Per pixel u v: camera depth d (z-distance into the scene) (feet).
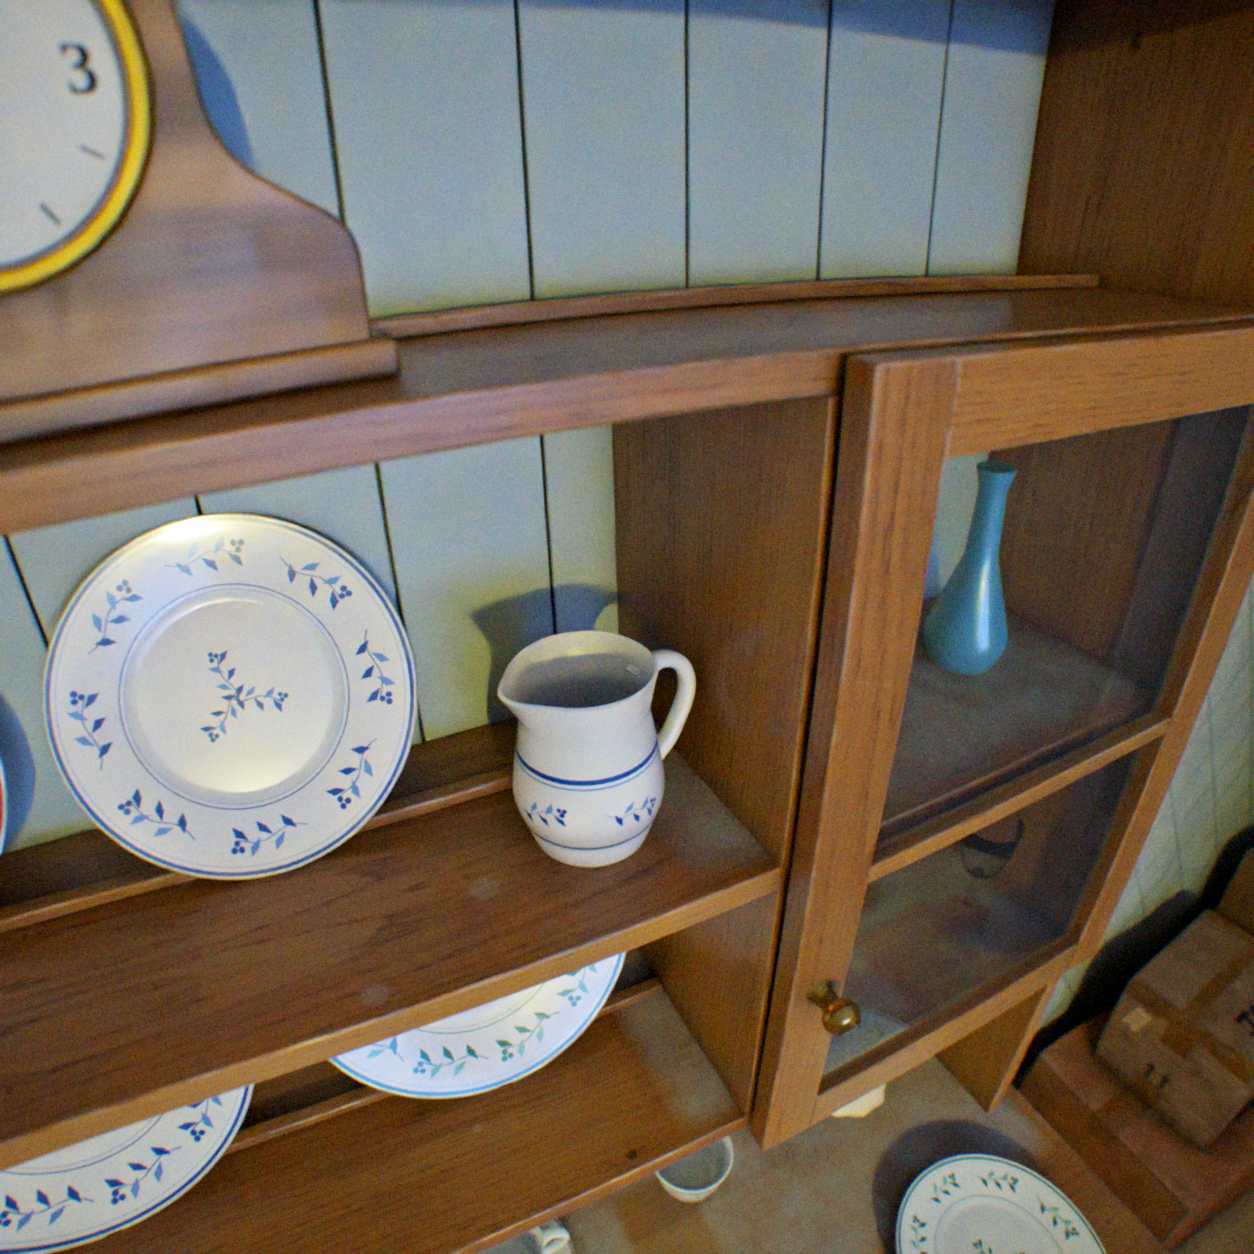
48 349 0.710
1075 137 1.634
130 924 1.268
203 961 1.204
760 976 1.533
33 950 1.212
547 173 1.328
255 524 1.368
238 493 1.344
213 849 1.350
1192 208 1.456
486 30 1.186
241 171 0.726
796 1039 1.536
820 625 1.139
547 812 1.314
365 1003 1.141
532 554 1.644
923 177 1.640
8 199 0.644
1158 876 4.601
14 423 0.708
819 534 1.065
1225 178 1.390
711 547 1.339
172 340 0.761
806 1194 2.467
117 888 1.304
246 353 0.801
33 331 0.697
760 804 1.382
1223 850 5.030
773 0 1.345
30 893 1.324
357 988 1.165
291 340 0.818
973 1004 1.917
